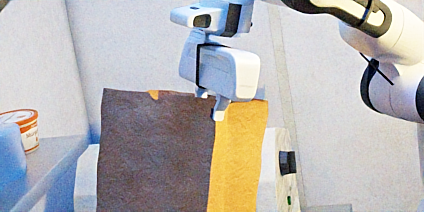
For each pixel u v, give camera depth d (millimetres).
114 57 2752
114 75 2766
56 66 2619
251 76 1450
